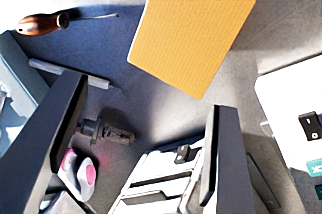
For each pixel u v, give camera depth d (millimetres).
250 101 390
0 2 440
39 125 99
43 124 99
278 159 421
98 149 536
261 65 360
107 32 407
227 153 104
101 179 580
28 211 84
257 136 414
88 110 494
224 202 93
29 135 96
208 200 100
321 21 311
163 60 320
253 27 340
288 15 320
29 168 89
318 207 367
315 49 328
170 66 321
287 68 344
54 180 640
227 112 116
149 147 492
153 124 464
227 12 273
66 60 455
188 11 284
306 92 328
